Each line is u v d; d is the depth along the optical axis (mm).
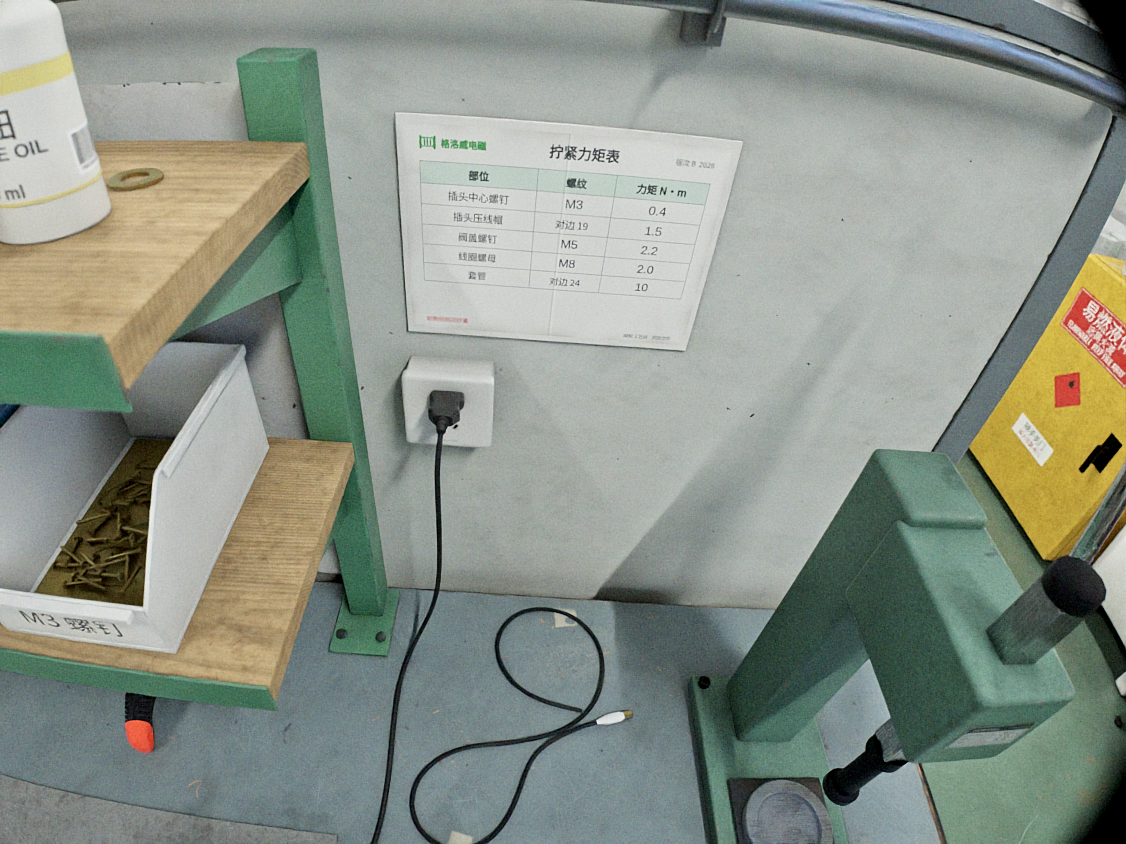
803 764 611
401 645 714
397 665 695
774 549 760
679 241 491
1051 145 421
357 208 485
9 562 375
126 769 576
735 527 733
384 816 572
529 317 543
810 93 414
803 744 628
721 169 451
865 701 690
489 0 385
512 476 686
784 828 551
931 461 422
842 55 396
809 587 509
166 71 413
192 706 636
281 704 648
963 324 534
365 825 564
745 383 589
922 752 338
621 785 610
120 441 502
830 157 444
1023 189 447
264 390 541
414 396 566
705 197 466
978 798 1305
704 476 676
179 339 506
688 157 447
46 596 343
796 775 602
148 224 269
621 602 779
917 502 389
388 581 831
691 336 556
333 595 759
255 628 399
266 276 371
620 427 632
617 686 693
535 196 471
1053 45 368
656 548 765
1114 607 1554
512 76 417
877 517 419
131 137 393
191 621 398
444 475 688
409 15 392
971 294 514
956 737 320
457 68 414
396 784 596
